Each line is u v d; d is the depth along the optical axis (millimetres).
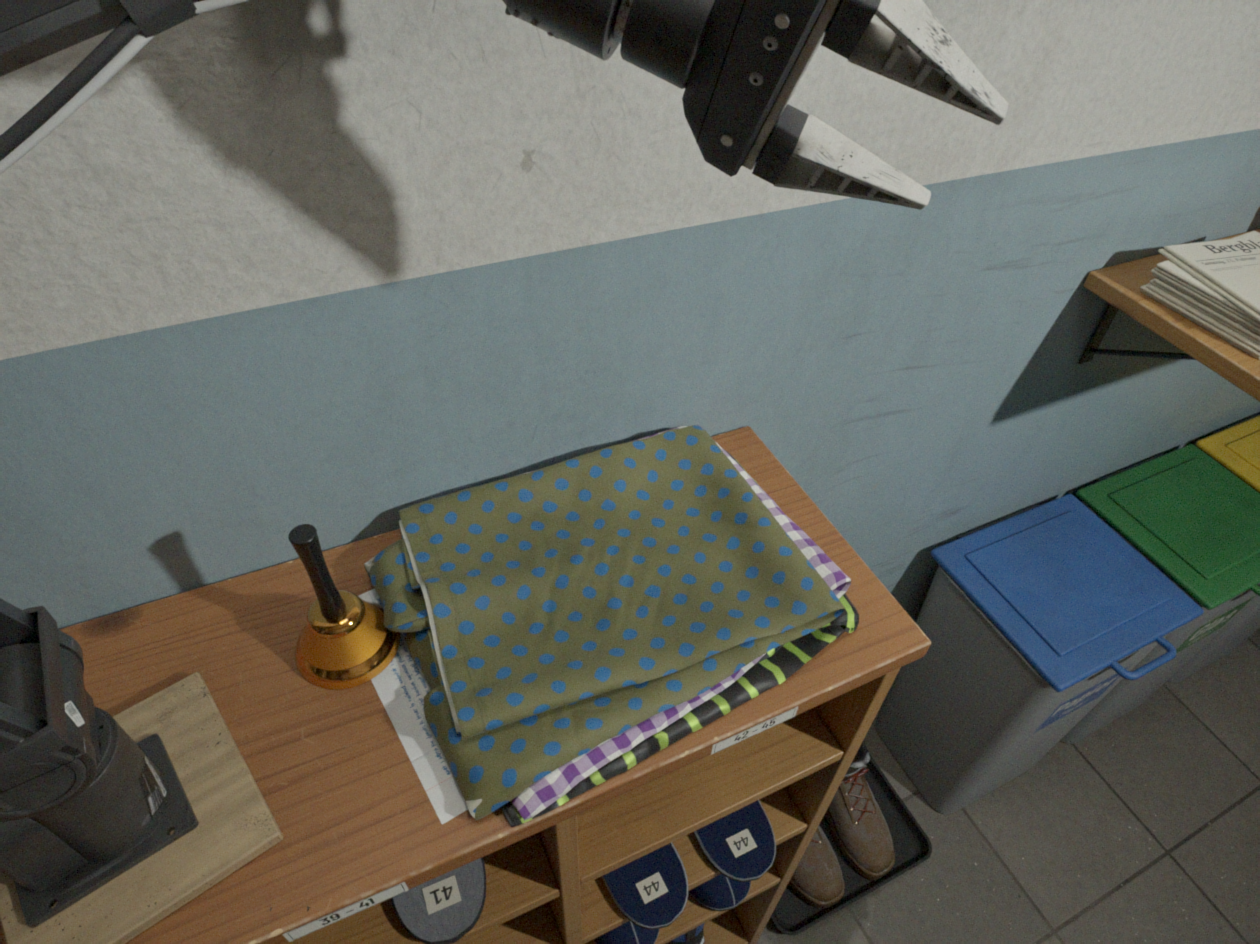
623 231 603
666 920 805
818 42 303
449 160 507
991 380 994
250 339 525
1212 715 1625
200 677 568
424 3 441
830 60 584
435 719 547
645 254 626
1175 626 1128
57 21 228
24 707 386
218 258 482
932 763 1402
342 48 437
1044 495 1320
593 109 528
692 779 739
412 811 519
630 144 557
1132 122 786
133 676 577
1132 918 1328
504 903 652
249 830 492
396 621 582
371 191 497
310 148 464
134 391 512
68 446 515
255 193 467
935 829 1427
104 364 492
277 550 655
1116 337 1070
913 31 282
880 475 1025
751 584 636
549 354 649
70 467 526
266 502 618
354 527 677
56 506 539
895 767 1511
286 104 443
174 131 427
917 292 811
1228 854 1414
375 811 517
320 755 542
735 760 755
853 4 275
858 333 812
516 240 567
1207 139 863
